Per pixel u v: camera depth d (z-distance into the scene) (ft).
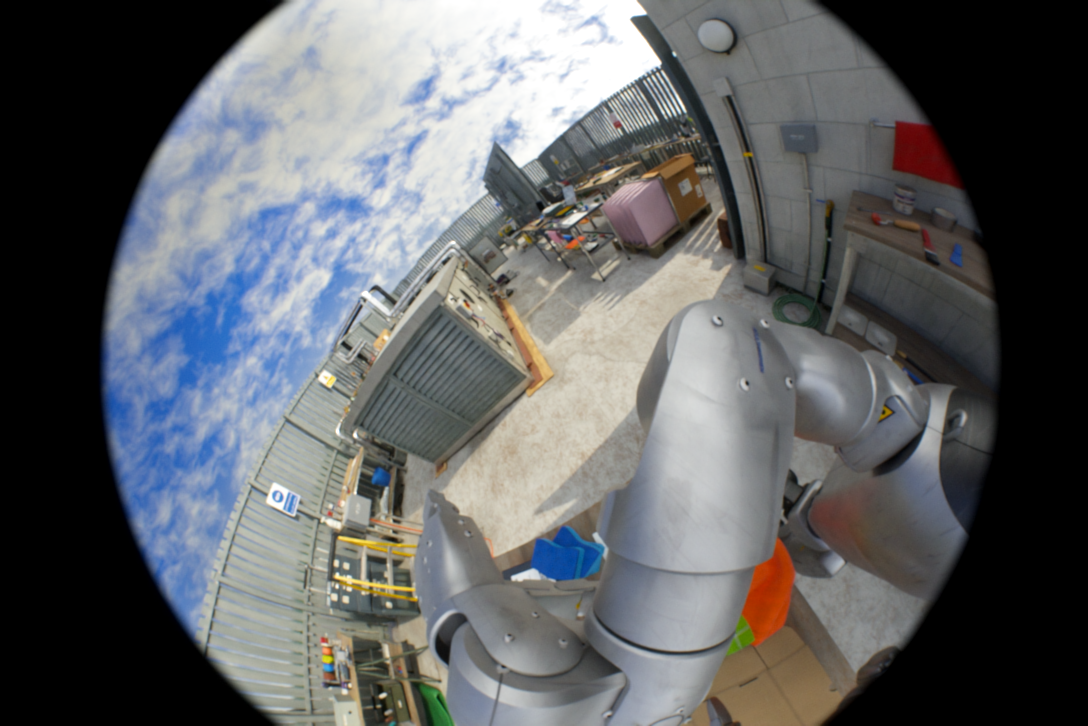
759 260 3.691
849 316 1.598
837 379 0.168
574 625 0.178
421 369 5.472
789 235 2.458
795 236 2.333
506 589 0.229
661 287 5.990
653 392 0.292
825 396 0.183
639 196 5.532
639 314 5.962
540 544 1.172
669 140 8.006
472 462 6.692
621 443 4.279
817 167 0.977
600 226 11.661
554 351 7.366
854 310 1.528
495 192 15.943
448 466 7.366
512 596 0.213
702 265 5.400
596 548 1.076
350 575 3.146
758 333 0.201
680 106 5.757
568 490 4.337
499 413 7.281
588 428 4.967
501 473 5.709
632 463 3.897
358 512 2.584
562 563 1.020
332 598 2.096
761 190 2.280
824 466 1.584
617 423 4.596
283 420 5.663
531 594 0.289
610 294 7.289
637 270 7.143
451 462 7.390
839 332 1.722
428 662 2.347
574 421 5.316
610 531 0.192
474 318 6.224
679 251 6.346
